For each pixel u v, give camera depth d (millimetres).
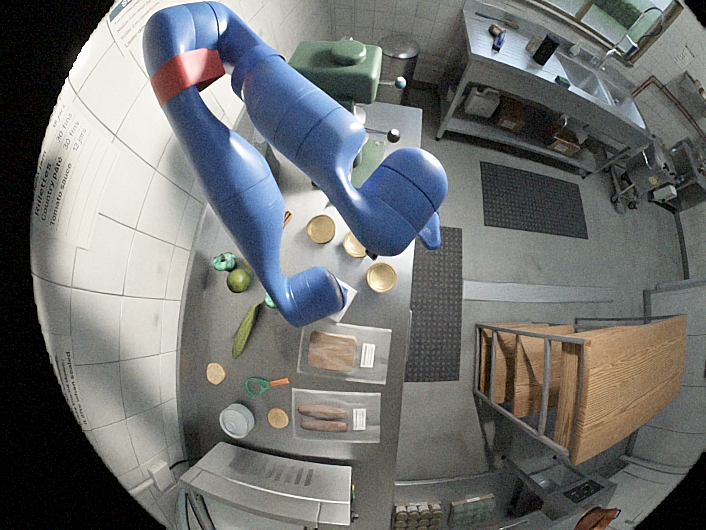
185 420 453
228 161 217
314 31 1175
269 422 558
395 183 190
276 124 170
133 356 329
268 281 317
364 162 794
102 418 160
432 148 1912
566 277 1809
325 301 371
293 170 779
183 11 115
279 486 392
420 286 1604
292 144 178
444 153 1918
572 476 1333
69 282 170
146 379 357
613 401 608
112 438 160
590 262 1894
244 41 176
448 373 1479
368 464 574
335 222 755
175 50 130
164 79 141
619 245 2023
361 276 725
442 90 1858
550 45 1029
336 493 416
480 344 1565
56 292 128
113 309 289
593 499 681
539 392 1073
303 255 714
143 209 380
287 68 174
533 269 1775
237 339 584
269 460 489
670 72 1047
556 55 1333
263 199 262
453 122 1774
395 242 197
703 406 728
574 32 1197
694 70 817
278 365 619
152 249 422
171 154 444
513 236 1820
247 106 176
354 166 776
